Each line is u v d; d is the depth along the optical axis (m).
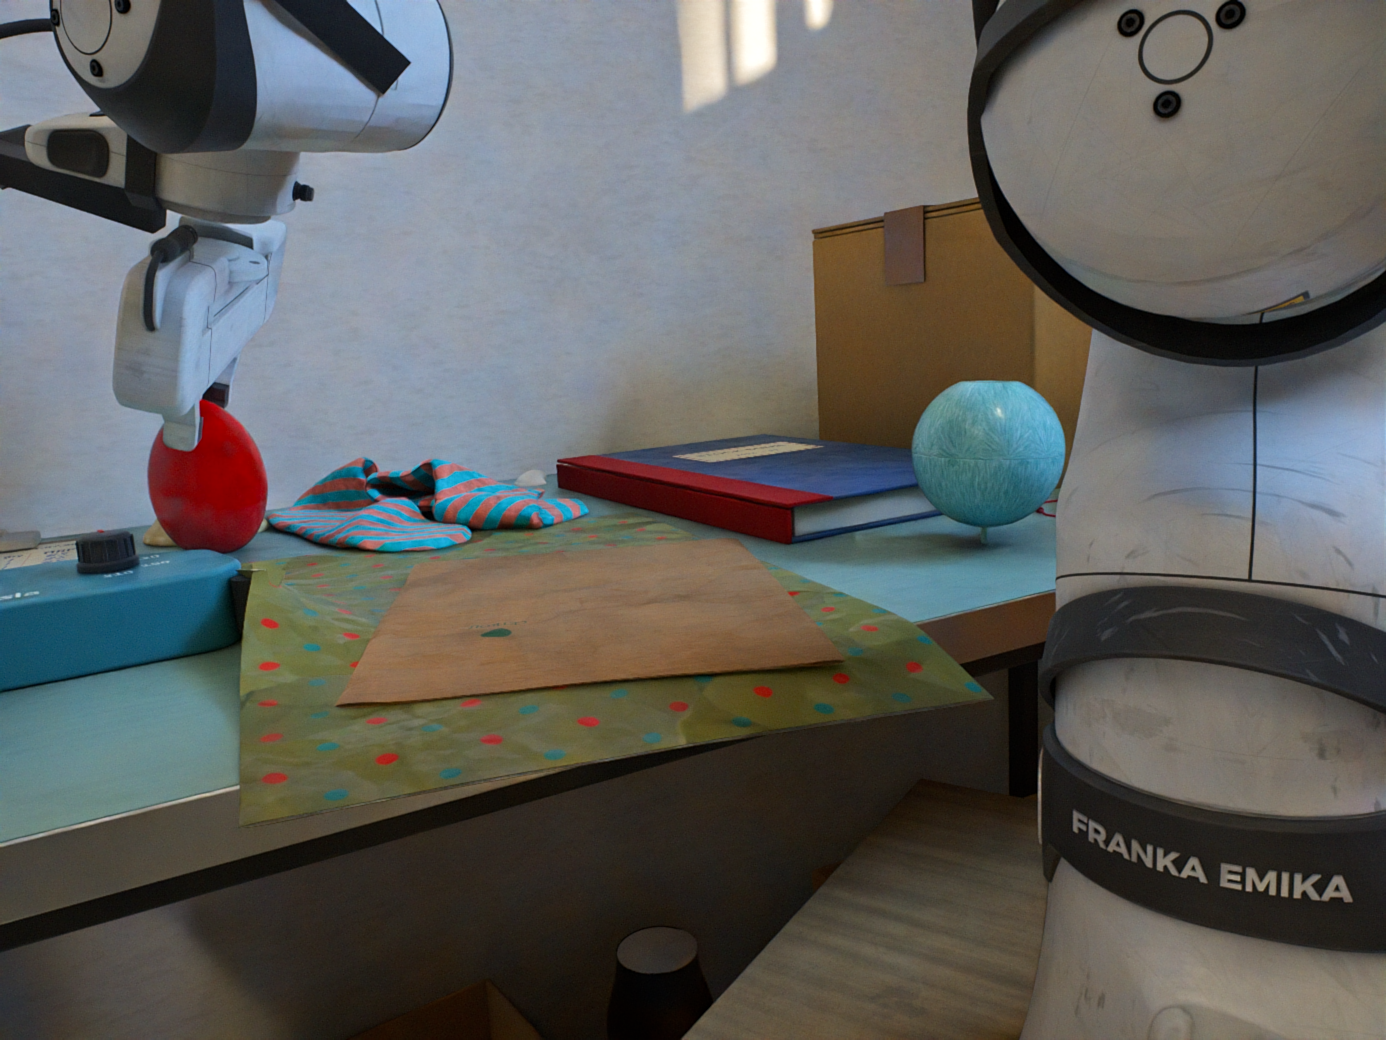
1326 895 0.289
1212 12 0.204
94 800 0.313
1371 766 0.291
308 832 0.329
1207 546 0.293
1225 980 0.303
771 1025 0.434
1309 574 0.282
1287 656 0.276
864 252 0.862
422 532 0.674
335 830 0.333
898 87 1.108
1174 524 0.300
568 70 0.934
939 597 0.477
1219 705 0.296
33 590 0.436
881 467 0.725
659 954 0.921
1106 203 0.228
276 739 0.346
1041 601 0.474
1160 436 0.330
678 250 1.009
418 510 0.728
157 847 0.308
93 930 0.839
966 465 0.537
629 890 1.076
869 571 0.533
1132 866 0.316
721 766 1.111
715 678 0.387
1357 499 0.287
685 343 1.025
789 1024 0.434
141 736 0.363
